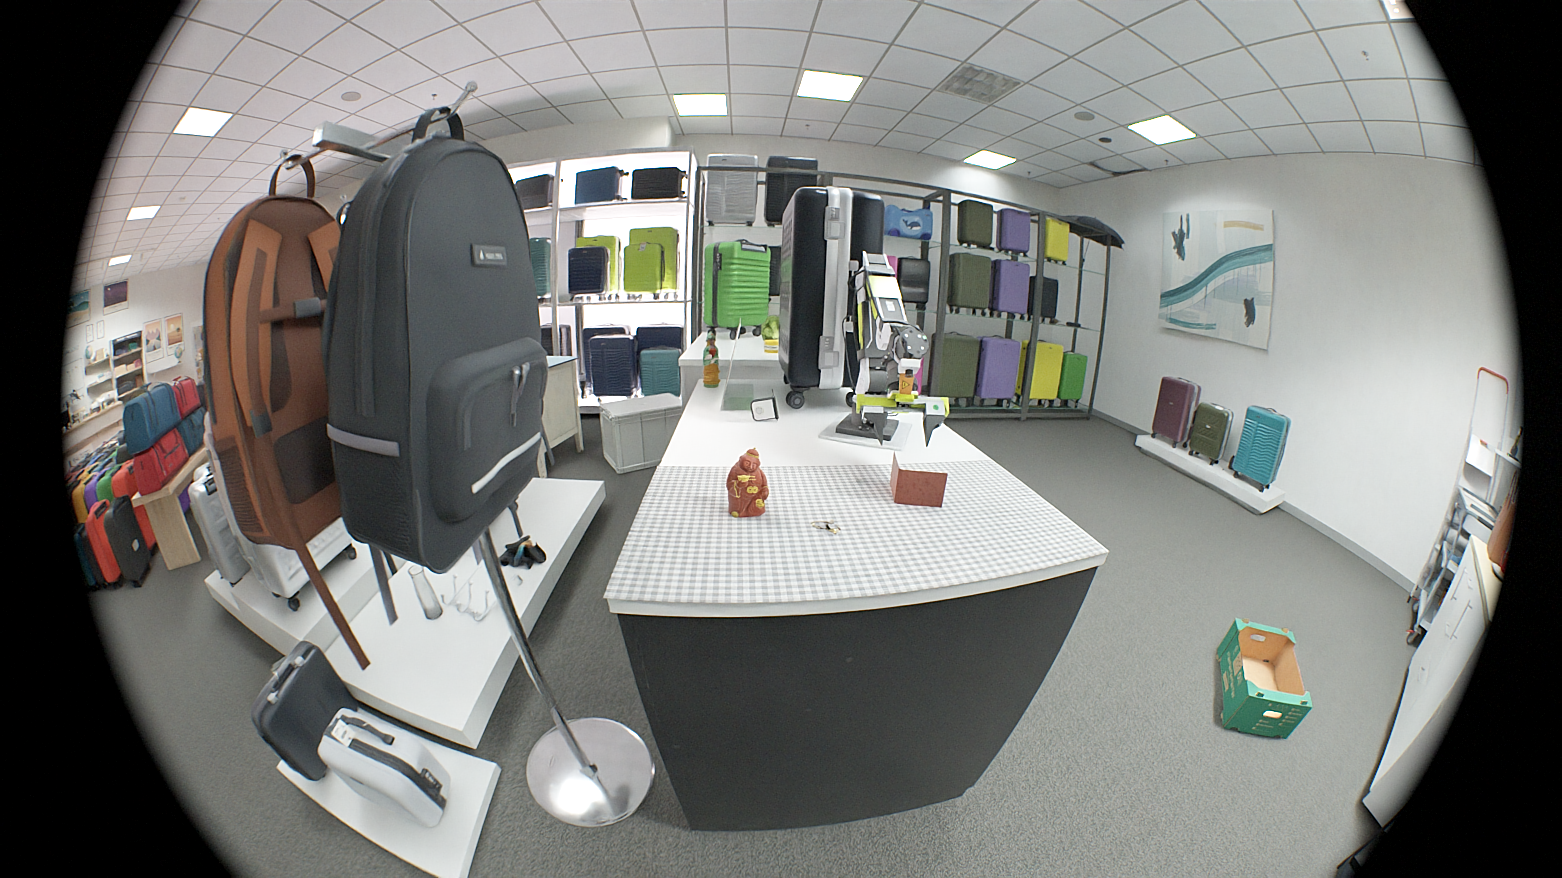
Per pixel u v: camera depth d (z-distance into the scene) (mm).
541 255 3453
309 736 360
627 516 2292
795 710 560
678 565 538
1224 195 2410
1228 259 2528
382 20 968
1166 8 975
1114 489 2690
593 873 521
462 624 1079
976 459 942
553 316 3577
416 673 808
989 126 3552
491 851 470
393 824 359
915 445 1026
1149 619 1349
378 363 230
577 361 4344
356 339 219
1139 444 3461
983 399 4444
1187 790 525
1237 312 2516
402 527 259
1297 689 520
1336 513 1337
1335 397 1444
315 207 263
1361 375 1146
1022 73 2352
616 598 458
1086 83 2173
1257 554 1543
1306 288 1667
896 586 511
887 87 3077
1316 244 1454
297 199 228
